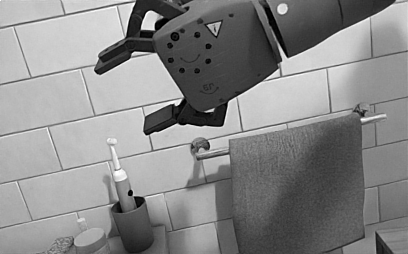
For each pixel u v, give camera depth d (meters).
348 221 0.731
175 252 0.811
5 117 0.689
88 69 0.677
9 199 0.739
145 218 0.672
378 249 0.674
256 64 0.317
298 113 0.740
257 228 0.708
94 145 0.721
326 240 0.726
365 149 0.779
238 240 0.711
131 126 0.717
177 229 0.795
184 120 0.367
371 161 0.788
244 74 0.324
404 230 0.658
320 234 0.716
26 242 0.770
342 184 0.700
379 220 0.837
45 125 0.701
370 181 0.803
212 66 0.316
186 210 0.782
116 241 0.733
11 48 0.654
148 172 0.748
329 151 0.675
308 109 0.740
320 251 0.733
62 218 0.762
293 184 0.678
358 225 0.738
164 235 0.719
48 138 0.709
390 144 0.781
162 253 0.659
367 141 0.773
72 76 0.678
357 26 0.699
